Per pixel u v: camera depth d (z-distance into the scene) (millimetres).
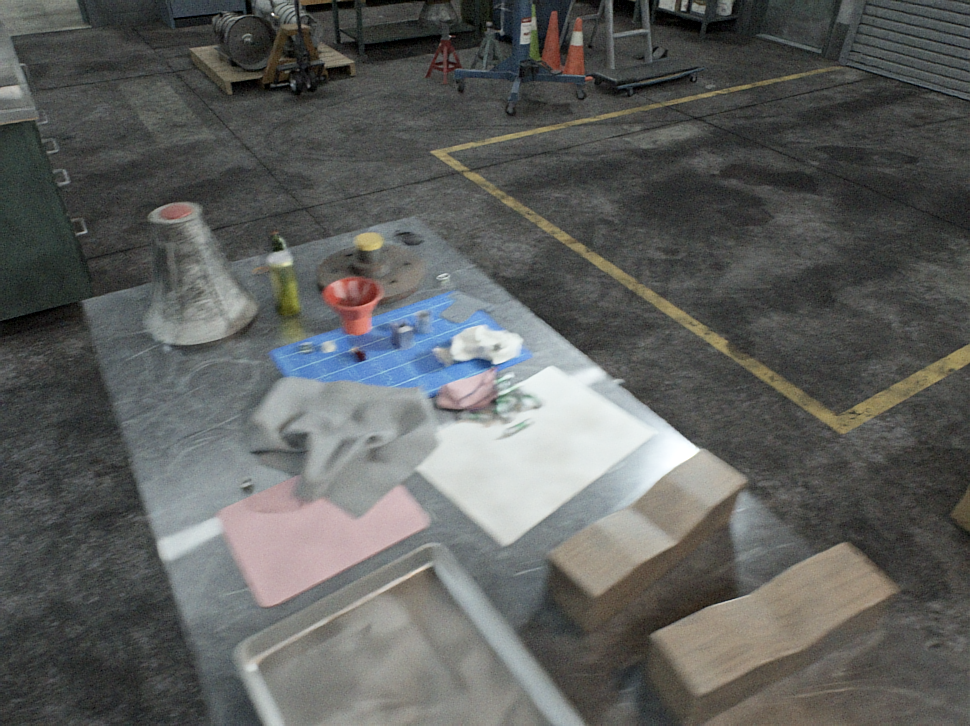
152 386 1366
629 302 3210
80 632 1889
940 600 2004
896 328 3077
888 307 3209
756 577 1042
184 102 5305
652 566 990
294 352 1453
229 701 886
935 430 2564
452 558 1061
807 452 2466
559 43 6453
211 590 1012
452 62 5889
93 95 5410
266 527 1097
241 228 3722
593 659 937
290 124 4962
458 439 1260
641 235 3724
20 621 1911
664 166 4462
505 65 5400
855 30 6187
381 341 1488
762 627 895
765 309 3181
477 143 4724
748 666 838
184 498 1146
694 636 868
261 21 5466
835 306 3209
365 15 7649
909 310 3192
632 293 3271
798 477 2372
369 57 6342
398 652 940
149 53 6356
